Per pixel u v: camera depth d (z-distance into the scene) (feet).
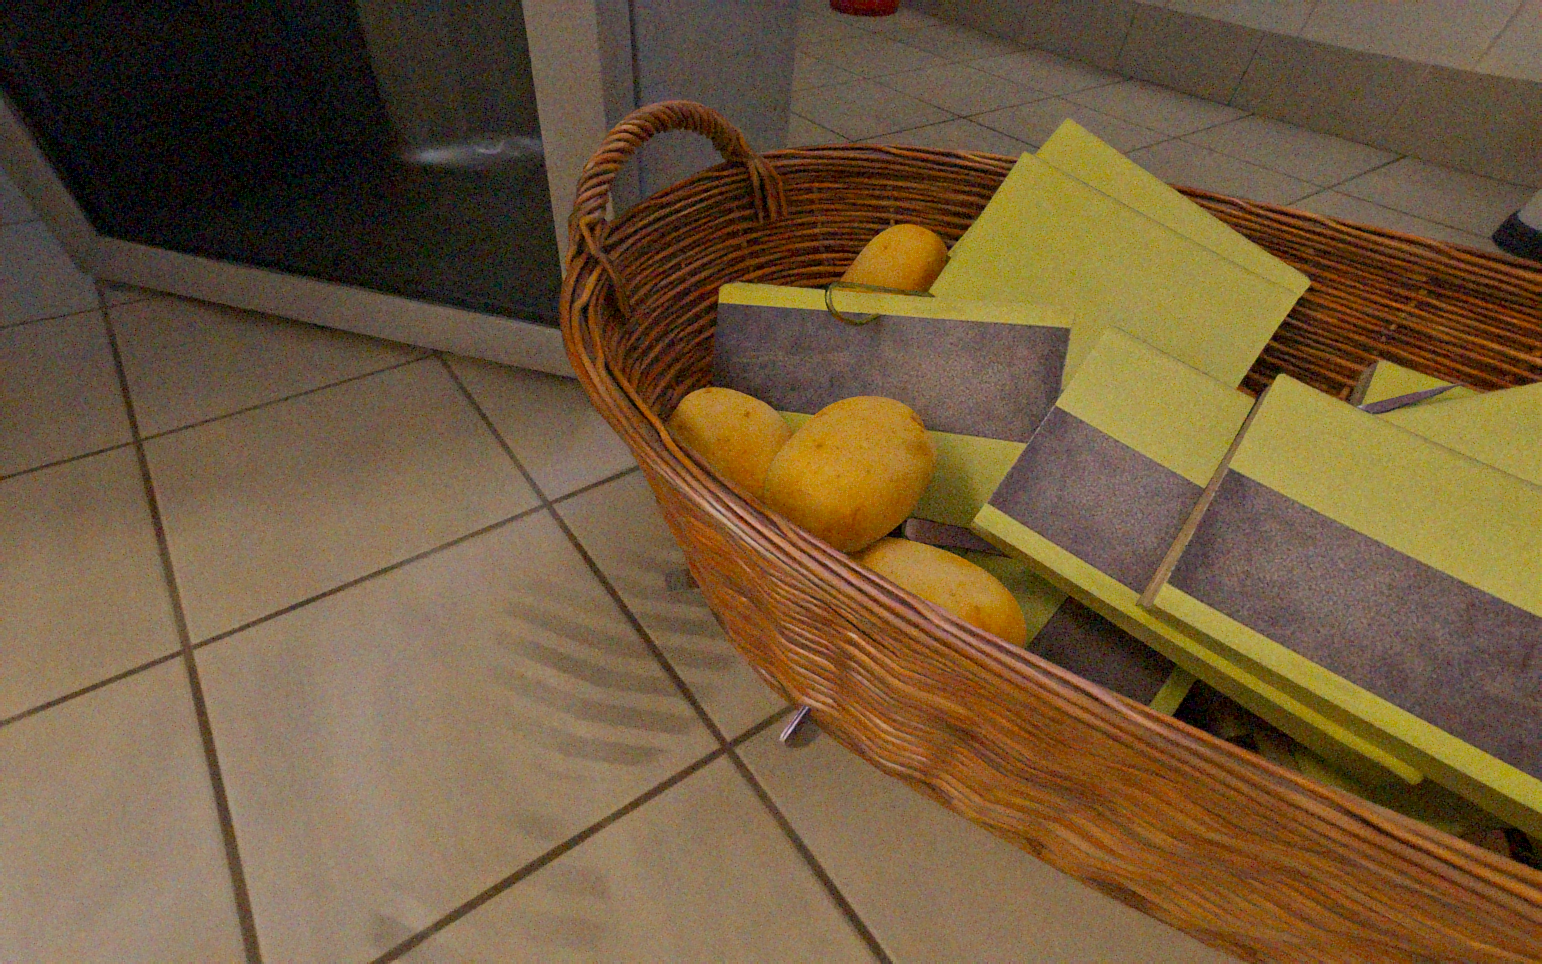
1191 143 3.305
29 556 1.408
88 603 1.337
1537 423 0.992
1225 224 1.355
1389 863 0.554
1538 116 2.939
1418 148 3.220
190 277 1.927
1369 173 3.107
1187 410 0.966
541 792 1.127
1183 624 0.837
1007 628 0.862
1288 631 0.812
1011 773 0.861
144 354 1.873
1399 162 3.204
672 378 1.341
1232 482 0.870
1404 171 3.131
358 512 1.522
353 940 0.979
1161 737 0.607
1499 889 0.537
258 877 1.028
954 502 1.116
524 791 1.127
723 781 1.152
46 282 2.088
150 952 0.965
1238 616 0.820
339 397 1.785
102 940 0.974
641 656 1.307
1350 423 0.887
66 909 0.998
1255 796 0.580
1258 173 3.075
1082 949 1.007
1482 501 0.850
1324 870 0.671
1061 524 0.924
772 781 1.155
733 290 1.209
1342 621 0.813
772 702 1.254
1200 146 3.282
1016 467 0.950
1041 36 4.311
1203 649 0.866
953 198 1.533
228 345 1.917
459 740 1.181
